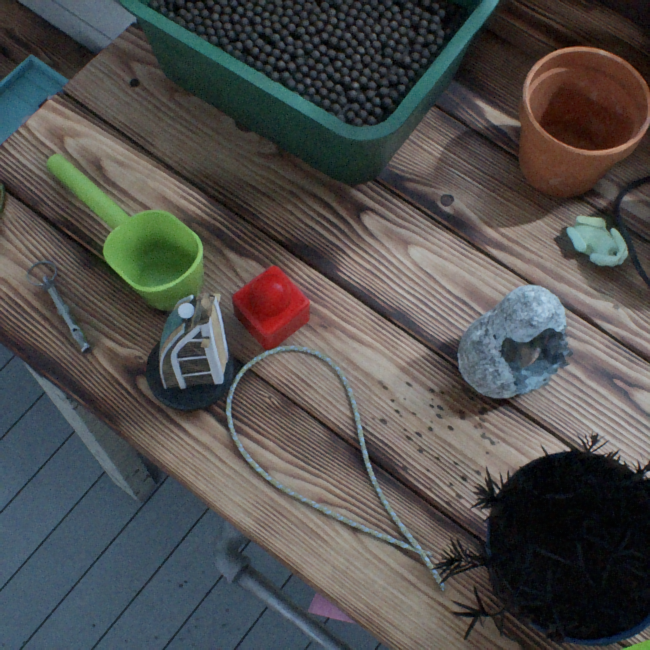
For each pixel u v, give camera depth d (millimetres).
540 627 624
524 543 632
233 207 836
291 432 759
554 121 864
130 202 833
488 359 723
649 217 845
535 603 618
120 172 844
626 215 845
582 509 642
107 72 884
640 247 833
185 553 1568
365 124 788
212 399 754
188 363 711
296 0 835
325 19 829
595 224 816
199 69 812
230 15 832
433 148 864
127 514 1589
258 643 1519
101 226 823
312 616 761
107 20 1493
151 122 865
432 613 710
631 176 861
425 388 777
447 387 778
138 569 1556
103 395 766
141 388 769
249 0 834
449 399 774
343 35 822
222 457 750
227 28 820
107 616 1527
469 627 642
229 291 804
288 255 819
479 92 890
